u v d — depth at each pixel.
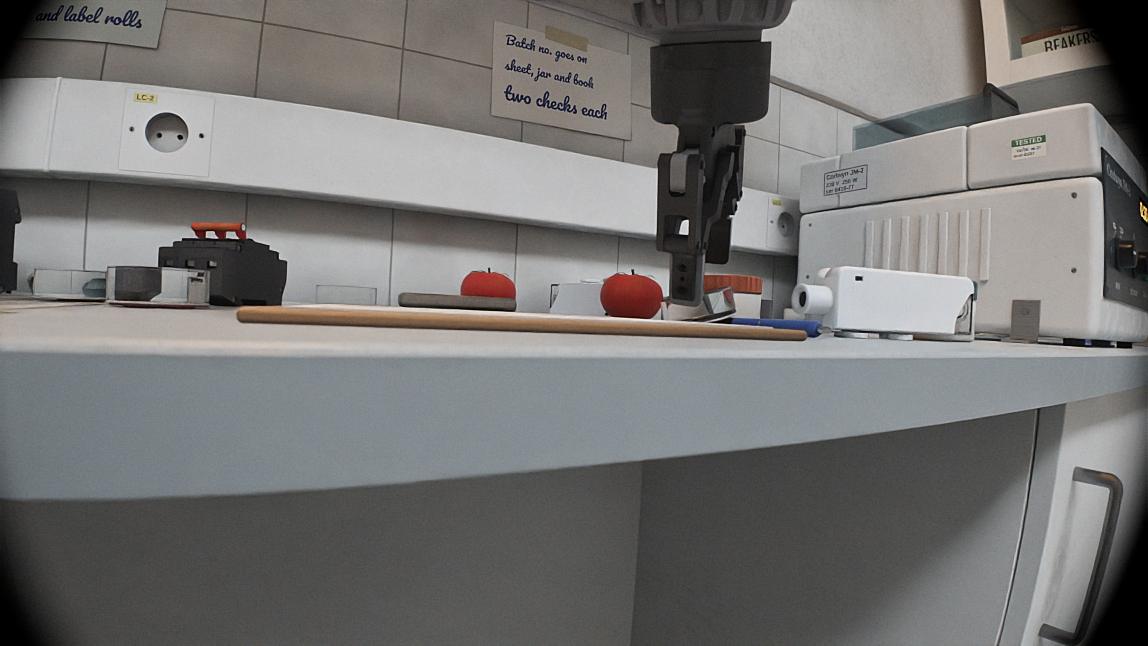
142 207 0.486
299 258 0.555
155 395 0.088
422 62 0.598
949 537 0.387
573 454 0.126
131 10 0.463
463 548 0.650
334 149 0.528
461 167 0.587
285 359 0.098
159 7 0.475
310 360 0.100
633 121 0.727
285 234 0.547
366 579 0.600
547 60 0.666
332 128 0.526
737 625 0.585
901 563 0.421
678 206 0.311
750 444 0.152
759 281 0.492
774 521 0.548
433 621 0.638
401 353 0.108
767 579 0.551
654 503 0.734
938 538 0.395
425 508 0.627
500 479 0.667
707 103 0.308
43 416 0.080
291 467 0.099
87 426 0.084
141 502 0.495
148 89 0.449
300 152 0.514
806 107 0.879
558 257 0.689
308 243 0.558
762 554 0.559
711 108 0.308
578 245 0.700
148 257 0.491
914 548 0.412
